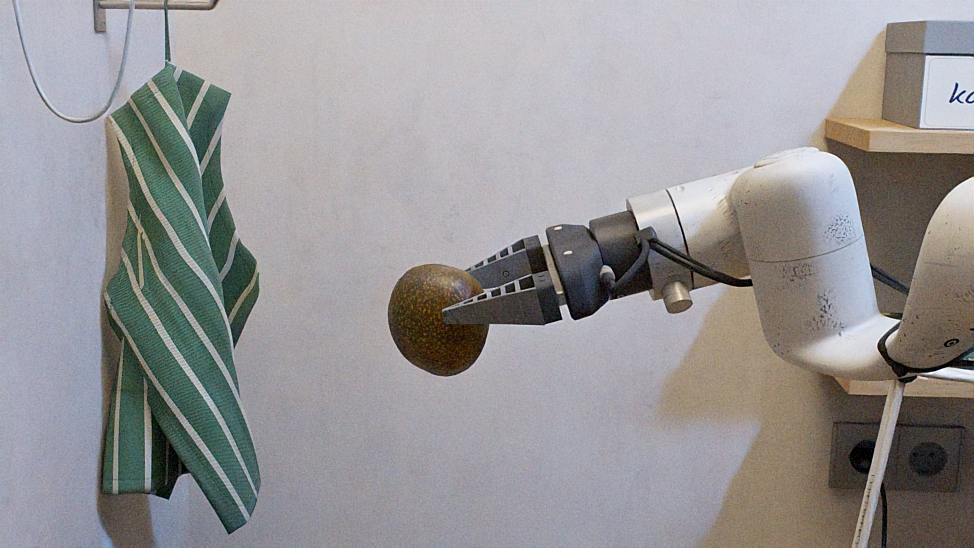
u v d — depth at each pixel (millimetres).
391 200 1394
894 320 766
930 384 1205
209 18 1366
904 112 1230
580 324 1410
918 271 643
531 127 1369
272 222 1407
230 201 1405
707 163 1366
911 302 653
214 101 1177
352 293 1418
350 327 1426
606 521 1455
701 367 1412
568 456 1442
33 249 1010
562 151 1372
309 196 1399
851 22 1327
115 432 1163
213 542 1490
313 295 1421
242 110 1384
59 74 1053
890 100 1294
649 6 1336
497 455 1447
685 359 1411
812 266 745
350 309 1422
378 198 1395
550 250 906
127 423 1163
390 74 1366
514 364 1424
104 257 1173
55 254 1055
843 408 1412
